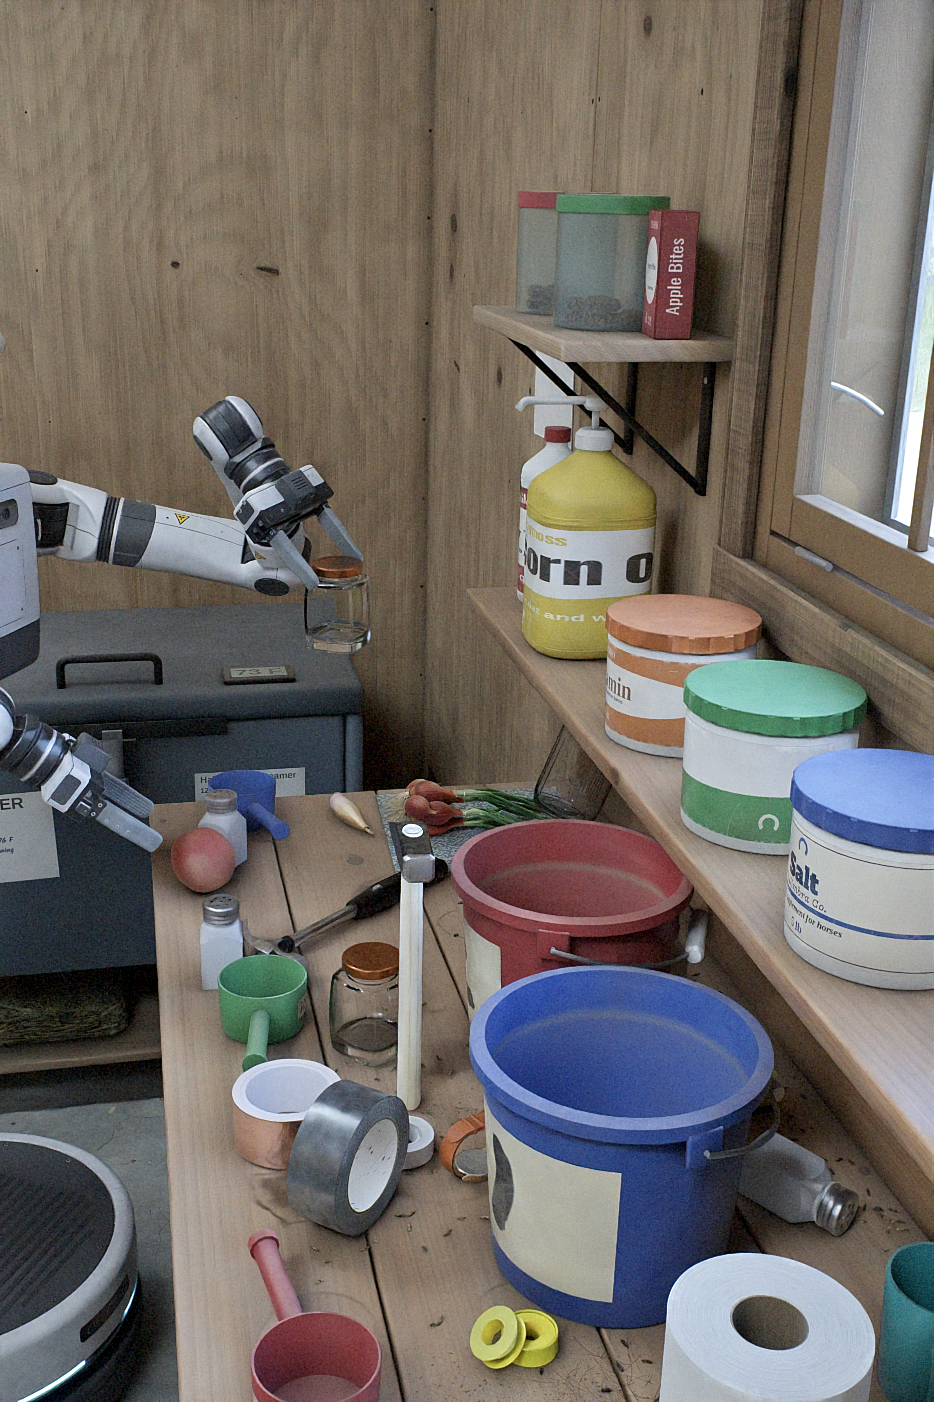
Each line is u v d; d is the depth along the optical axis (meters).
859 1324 0.830
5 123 2.974
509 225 2.574
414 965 1.397
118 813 1.596
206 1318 1.186
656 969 1.465
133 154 3.040
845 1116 1.435
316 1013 1.616
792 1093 1.495
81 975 3.073
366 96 3.096
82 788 1.578
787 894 1.148
